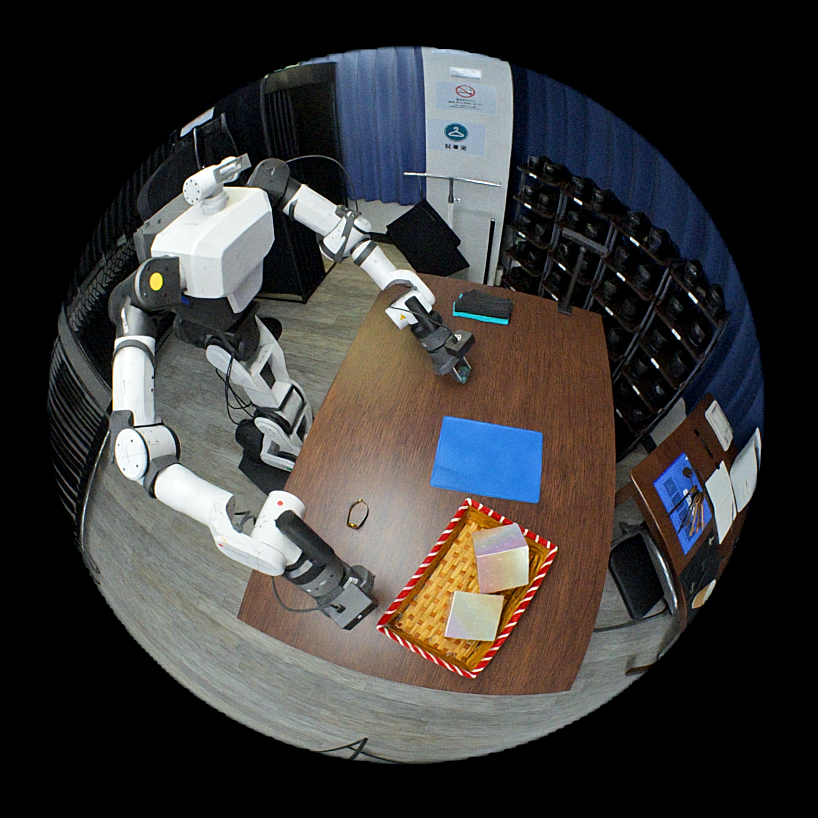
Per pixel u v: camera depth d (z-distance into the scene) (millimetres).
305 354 2127
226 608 1265
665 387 1186
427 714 978
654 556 721
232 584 1344
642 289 1004
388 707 1009
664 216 886
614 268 1079
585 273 1302
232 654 1113
